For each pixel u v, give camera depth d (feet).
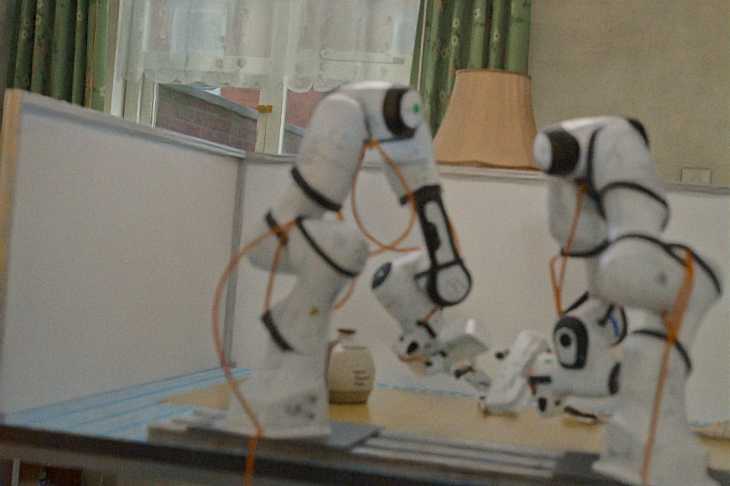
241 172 11.448
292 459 7.072
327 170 7.423
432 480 6.828
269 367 7.345
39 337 8.097
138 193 9.385
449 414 9.517
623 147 7.141
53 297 8.233
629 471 6.739
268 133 14.165
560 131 7.445
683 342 6.852
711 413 10.461
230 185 11.292
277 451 7.085
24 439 7.423
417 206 8.081
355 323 11.215
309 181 7.418
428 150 8.149
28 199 7.810
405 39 13.603
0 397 7.688
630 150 7.130
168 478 7.234
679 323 6.793
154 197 9.677
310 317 7.317
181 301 10.392
